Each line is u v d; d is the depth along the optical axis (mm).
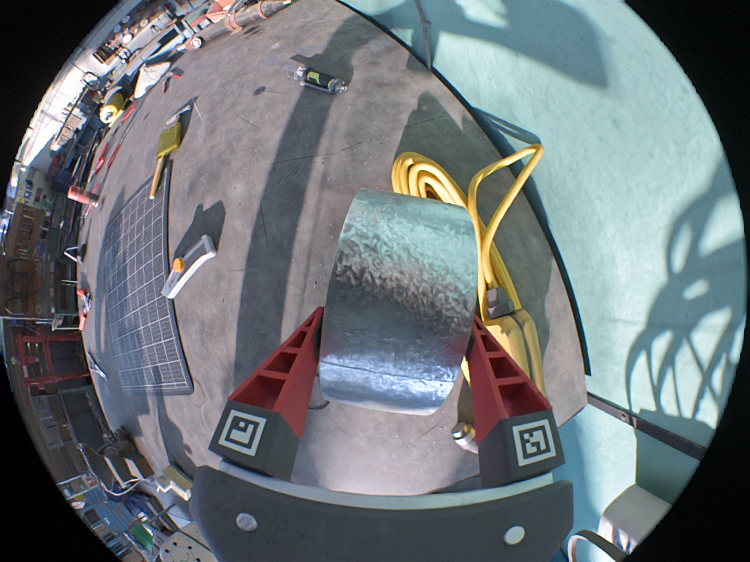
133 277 440
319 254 391
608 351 275
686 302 93
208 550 122
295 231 398
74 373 1249
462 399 351
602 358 295
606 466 239
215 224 419
